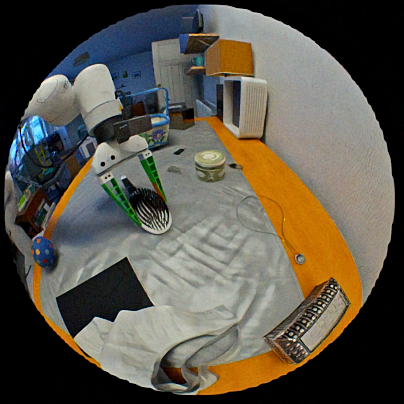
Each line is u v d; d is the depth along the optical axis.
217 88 0.720
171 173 0.416
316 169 0.332
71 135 3.344
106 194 0.369
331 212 0.290
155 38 2.016
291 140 0.418
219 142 0.559
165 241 0.259
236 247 0.242
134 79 3.754
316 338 0.068
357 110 0.124
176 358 0.115
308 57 0.174
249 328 0.144
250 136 0.565
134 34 1.390
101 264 0.222
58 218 0.309
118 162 0.224
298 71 0.254
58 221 0.300
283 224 0.268
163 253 0.242
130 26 0.893
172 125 0.707
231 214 0.296
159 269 0.220
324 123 0.255
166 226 0.273
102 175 0.200
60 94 0.098
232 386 0.060
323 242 0.223
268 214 0.290
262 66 0.414
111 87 0.171
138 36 1.584
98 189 0.390
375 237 0.127
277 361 0.088
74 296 0.159
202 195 0.342
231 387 0.057
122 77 3.574
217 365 0.105
